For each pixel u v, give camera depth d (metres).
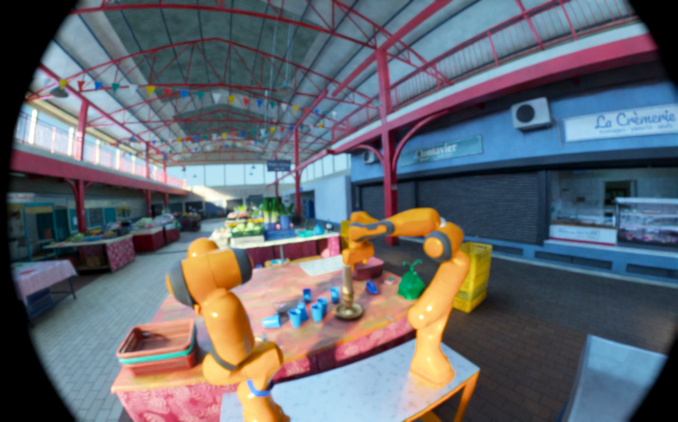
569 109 2.713
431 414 0.954
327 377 0.786
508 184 4.253
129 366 0.480
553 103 2.971
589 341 0.571
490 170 4.420
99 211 7.310
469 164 4.872
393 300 1.399
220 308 0.369
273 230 3.784
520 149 3.816
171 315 1.051
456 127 5.248
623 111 1.801
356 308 1.288
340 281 1.797
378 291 1.562
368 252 1.132
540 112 3.043
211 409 0.626
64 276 1.738
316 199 14.304
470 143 4.919
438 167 5.981
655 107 1.271
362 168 9.650
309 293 1.392
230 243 3.478
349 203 10.705
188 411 0.568
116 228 4.222
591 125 2.390
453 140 5.400
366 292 1.557
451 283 0.671
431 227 0.727
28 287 0.942
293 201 22.028
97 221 7.081
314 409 0.607
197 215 11.034
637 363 0.350
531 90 3.312
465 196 5.350
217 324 0.357
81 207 5.015
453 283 0.668
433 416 0.936
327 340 0.982
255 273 1.992
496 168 4.251
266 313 1.237
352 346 1.025
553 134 3.114
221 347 0.381
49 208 3.397
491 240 4.659
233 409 0.553
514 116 3.545
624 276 1.978
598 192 3.852
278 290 1.607
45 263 1.514
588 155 2.466
